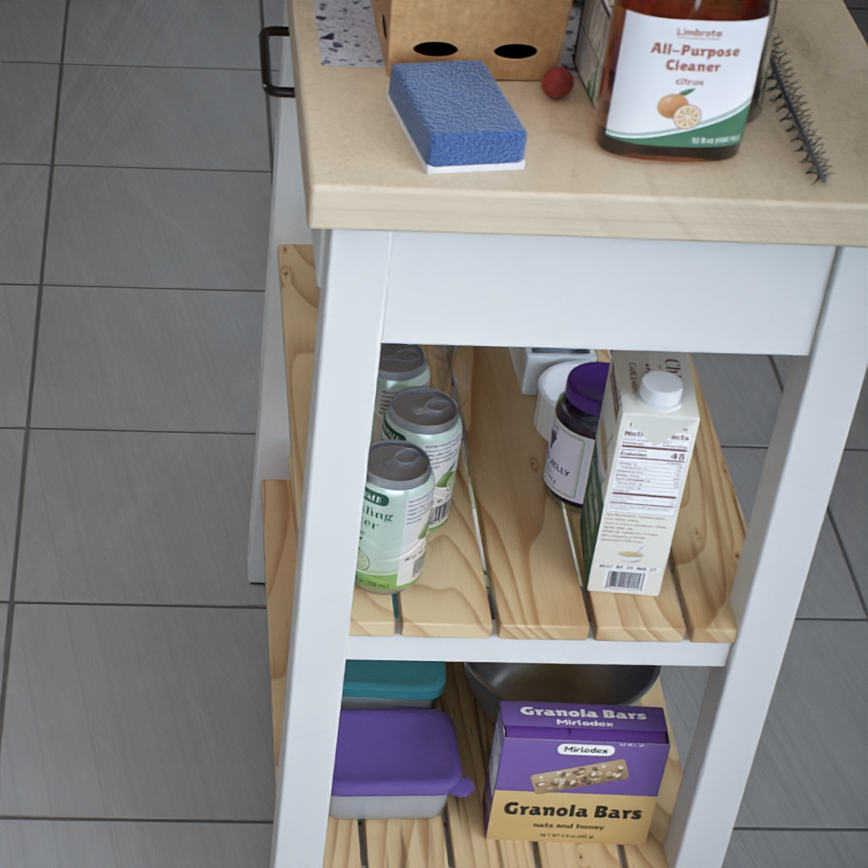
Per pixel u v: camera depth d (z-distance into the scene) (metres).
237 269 2.996
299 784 1.835
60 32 3.545
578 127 1.498
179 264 2.998
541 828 1.948
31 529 2.526
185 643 2.383
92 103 3.356
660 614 1.746
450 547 1.801
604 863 1.942
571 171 1.448
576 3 1.655
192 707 2.304
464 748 2.050
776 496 1.641
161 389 2.760
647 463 1.675
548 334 1.545
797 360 1.593
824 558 2.557
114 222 3.078
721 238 1.447
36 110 3.329
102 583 2.456
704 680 2.377
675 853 1.917
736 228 1.442
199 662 2.360
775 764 2.278
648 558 1.737
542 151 1.468
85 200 3.122
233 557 2.504
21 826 2.157
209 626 2.408
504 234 1.443
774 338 1.552
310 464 1.612
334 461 1.608
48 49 3.494
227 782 2.219
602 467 1.724
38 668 2.340
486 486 1.869
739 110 1.439
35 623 2.397
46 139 3.259
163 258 3.009
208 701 2.312
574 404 1.790
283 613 2.190
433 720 1.997
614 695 2.092
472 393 1.978
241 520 2.558
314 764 1.819
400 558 1.715
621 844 1.969
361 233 1.479
